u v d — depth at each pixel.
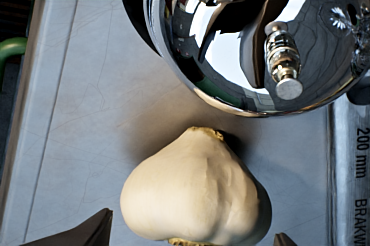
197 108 0.317
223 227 0.298
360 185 0.332
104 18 0.291
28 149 0.324
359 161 0.325
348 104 0.309
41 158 0.327
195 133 0.315
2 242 0.354
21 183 0.334
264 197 0.310
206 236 0.299
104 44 0.297
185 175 0.295
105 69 0.304
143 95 0.312
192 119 0.320
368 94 0.312
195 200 0.292
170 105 0.315
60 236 0.216
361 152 0.322
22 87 0.318
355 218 0.343
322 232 0.361
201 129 0.316
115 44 0.298
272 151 0.332
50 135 0.321
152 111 0.317
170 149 0.311
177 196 0.293
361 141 0.319
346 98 0.307
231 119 0.321
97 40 0.296
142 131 0.322
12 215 0.345
